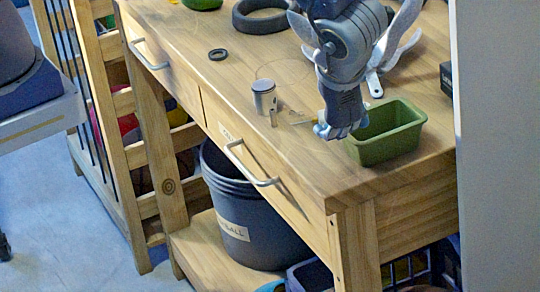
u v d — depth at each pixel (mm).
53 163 3403
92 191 3225
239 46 1943
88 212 3134
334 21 1272
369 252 1593
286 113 1716
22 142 1407
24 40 1411
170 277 2811
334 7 1262
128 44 2424
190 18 2080
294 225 1744
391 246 1634
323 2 1261
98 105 2568
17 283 2907
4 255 2978
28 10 4477
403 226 1626
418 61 1780
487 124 1495
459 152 1505
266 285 2401
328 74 1345
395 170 1531
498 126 1504
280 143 1644
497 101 1483
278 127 1684
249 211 2423
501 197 1568
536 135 1541
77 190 3245
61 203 3200
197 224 2724
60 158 3421
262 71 1848
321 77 1370
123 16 2368
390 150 1541
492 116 1492
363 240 1578
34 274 2928
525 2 1426
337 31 1272
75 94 1419
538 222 1622
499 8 1414
